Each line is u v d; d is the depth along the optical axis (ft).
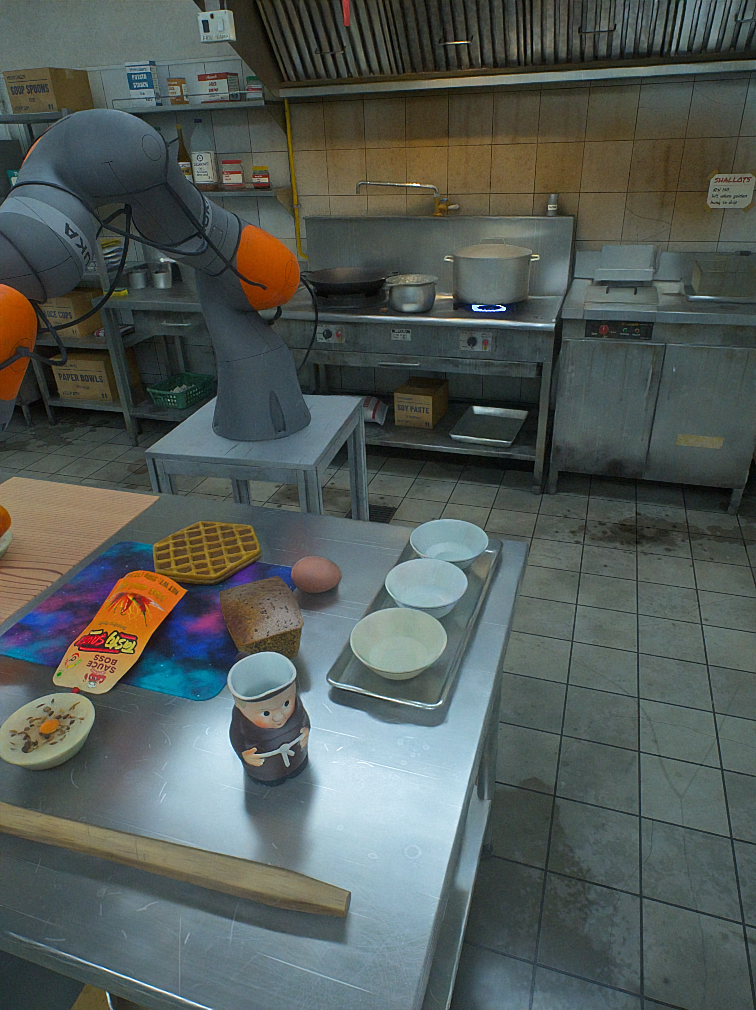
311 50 9.481
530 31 8.500
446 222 10.286
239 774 2.512
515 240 10.101
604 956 4.389
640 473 9.338
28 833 2.253
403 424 10.832
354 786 2.448
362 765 2.529
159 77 10.834
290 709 2.346
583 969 4.325
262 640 2.872
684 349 8.412
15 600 3.511
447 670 2.955
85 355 12.622
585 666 6.752
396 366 9.664
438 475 10.621
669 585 7.888
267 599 3.051
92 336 12.287
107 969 1.934
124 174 3.440
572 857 4.991
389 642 3.053
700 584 7.884
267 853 2.230
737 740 5.882
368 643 2.997
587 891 4.765
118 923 2.046
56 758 2.482
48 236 3.105
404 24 8.799
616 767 5.677
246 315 5.017
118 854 2.167
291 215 11.086
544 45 8.706
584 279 10.099
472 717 2.717
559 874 4.881
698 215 9.427
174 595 3.270
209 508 4.338
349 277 10.612
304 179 10.877
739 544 8.600
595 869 4.904
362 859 2.200
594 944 4.455
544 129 9.517
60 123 3.437
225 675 2.967
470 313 9.284
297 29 9.153
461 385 11.692
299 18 9.047
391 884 2.124
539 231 9.941
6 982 3.774
